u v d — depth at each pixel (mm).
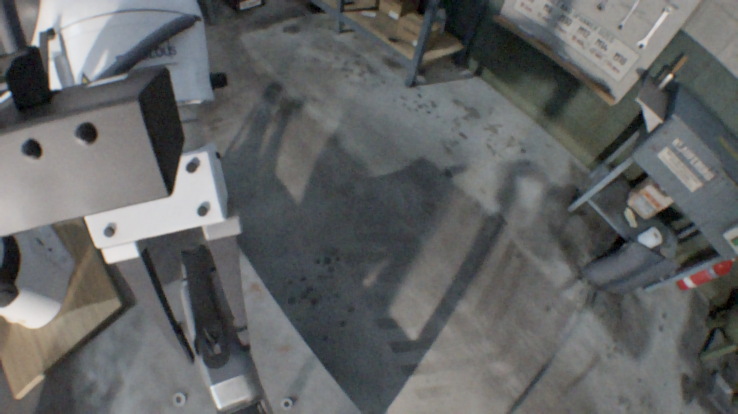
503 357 1229
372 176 1665
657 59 1256
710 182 946
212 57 2076
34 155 55
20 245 335
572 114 1875
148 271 166
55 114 55
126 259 156
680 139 998
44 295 355
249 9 2517
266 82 1976
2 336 326
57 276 386
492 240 1545
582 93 1740
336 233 1461
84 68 100
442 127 1946
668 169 1099
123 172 70
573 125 1908
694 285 1422
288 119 1813
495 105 2165
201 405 372
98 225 130
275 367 421
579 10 1454
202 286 222
